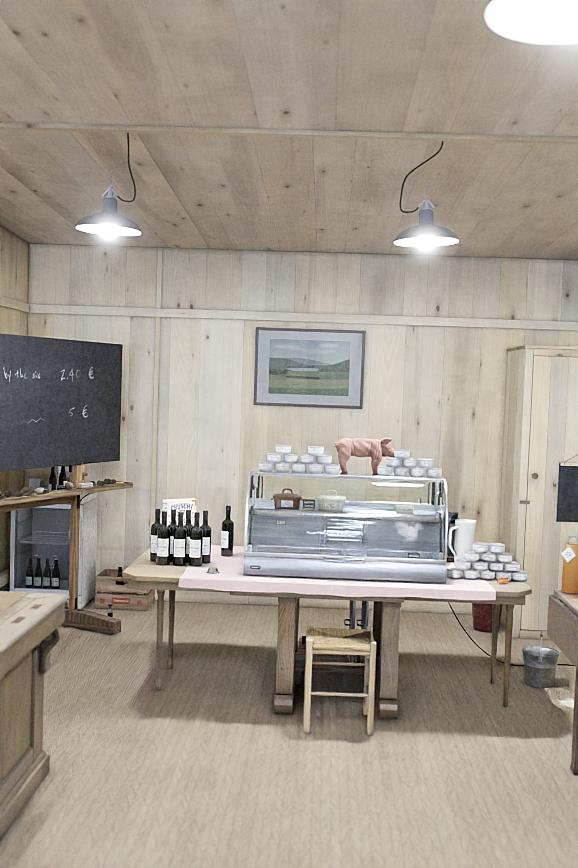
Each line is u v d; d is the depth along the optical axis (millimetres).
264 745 4529
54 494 6061
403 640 6511
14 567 6959
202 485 7392
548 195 5319
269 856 3465
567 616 4373
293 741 4593
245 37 3315
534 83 3647
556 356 6585
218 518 7401
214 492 7391
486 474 7304
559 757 4509
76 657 5848
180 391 7361
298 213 5986
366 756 4438
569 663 6094
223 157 4801
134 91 3896
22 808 3769
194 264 7305
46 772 4091
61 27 3289
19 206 6079
